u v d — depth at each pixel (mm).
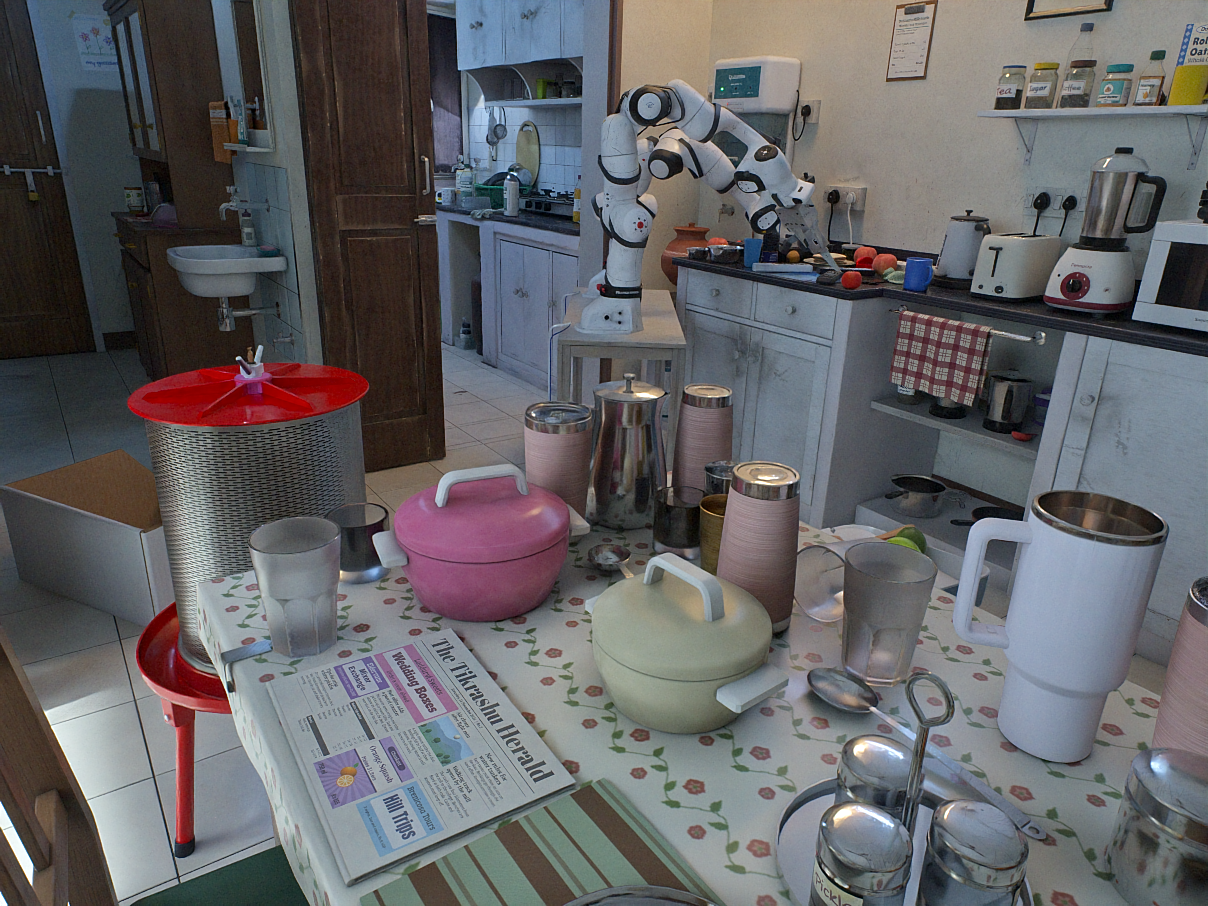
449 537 882
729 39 3711
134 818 1636
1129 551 658
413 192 3108
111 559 2220
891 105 3104
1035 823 674
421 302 3249
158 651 1602
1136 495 2211
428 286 3242
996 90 2626
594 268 3926
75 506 2580
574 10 3828
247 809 1663
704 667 714
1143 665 2240
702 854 634
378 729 745
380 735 738
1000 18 2729
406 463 3416
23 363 4706
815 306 2776
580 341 2487
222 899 946
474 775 695
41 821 799
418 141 3053
